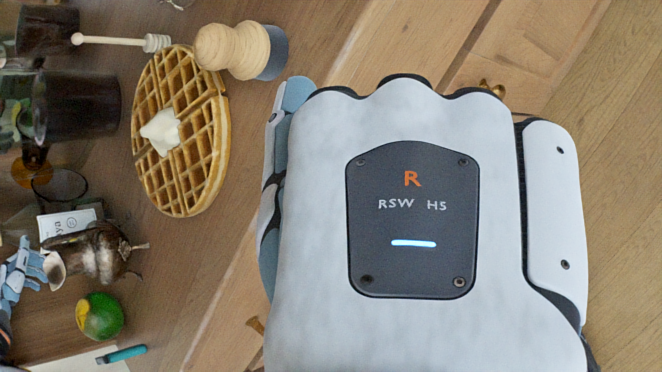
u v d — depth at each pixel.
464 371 0.062
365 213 0.089
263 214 0.111
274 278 0.095
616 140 0.809
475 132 0.103
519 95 0.653
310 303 0.076
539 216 0.084
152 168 0.448
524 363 0.061
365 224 0.087
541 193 0.088
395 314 0.071
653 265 0.761
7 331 0.449
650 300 0.763
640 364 0.769
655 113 0.742
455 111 0.110
